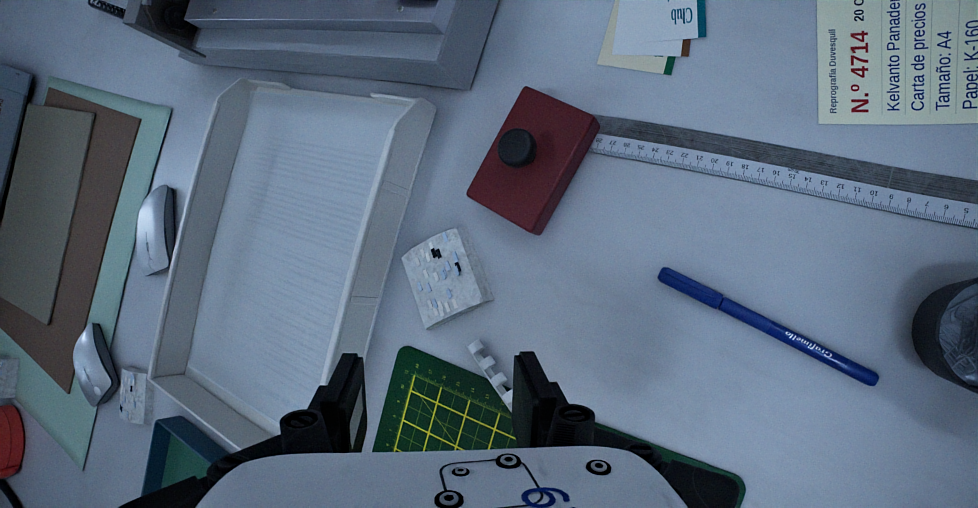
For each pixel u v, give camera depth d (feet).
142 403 1.661
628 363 1.038
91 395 1.765
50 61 2.283
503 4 1.225
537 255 1.135
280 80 1.531
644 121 1.063
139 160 1.847
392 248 1.277
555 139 1.059
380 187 1.154
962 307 0.772
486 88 1.222
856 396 0.860
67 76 2.196
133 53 1.957
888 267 0.855
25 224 2.204
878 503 0.829
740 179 0.972
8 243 2.259
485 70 1.228
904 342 0.835
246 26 1.312
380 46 1.120
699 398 0.975
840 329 0.881
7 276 2.227
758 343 0.940
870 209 0.874
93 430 1.850
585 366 1.073
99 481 1.807
